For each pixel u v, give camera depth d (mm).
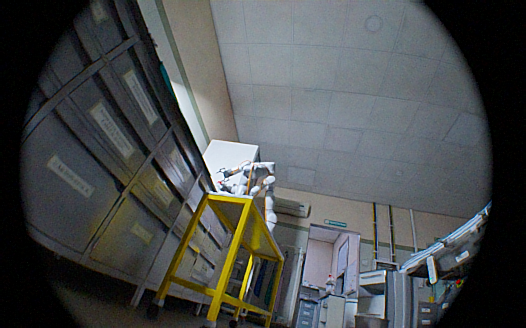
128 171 742
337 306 4187
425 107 2544
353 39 2209
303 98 3016
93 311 525
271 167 1760
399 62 2235
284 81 2885
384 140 3176
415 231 4046
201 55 2370
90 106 555
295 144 3799
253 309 1177
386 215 4347
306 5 2072
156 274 987
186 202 1181
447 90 2261
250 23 2382
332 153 3723
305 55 2520
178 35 1911
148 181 854
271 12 2224
